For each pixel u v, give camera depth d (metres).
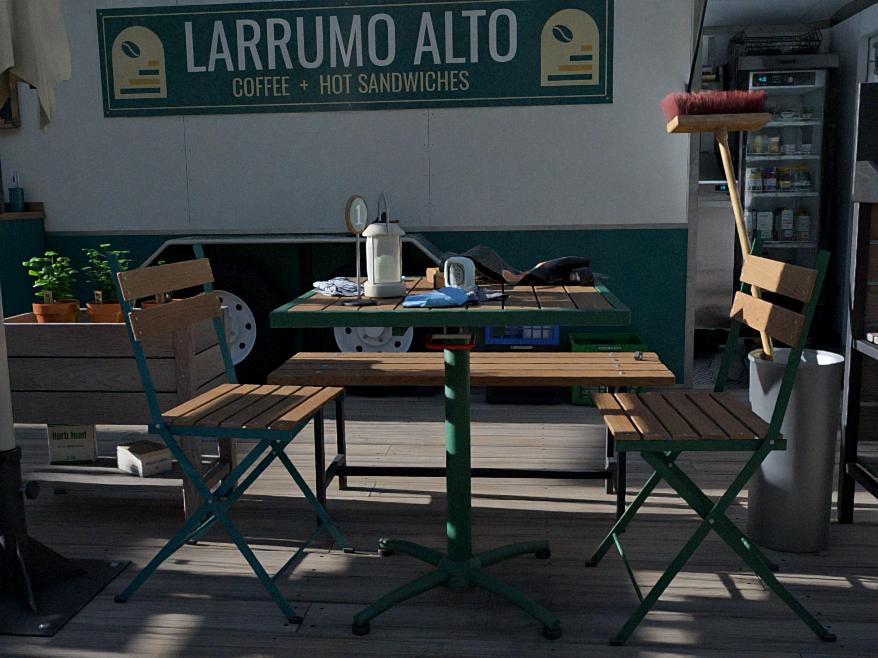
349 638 1.932
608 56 4.071
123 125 4.382
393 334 1.734
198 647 1.904
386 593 2.146
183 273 2.213
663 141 4.111
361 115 4.246
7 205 4.490
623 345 3.898
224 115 4.319
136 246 4.472
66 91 4.387
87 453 2.769
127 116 4.365
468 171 4.231
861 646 1.862
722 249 5.071
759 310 1.978
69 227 4.497
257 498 2.830
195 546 2.452
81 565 2.319
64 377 2.519
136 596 2.161
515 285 2.123
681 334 4.240
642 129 4.113
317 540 2.480
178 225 4.432
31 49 1.914
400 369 2.578
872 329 2.461
